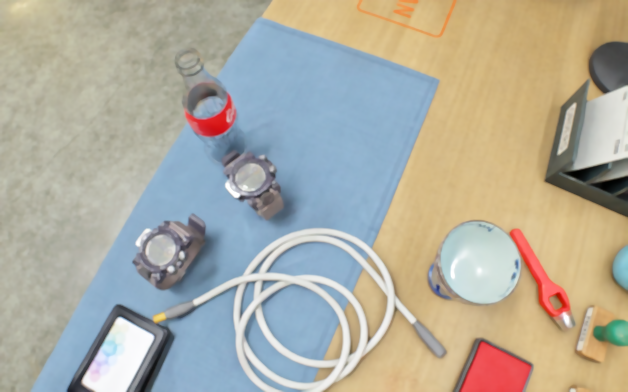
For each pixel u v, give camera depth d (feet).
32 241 4.521
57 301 4.281
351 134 1.628
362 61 1.752
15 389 3.959
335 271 1.446
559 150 1.505
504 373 1.280
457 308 1.399
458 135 1.630
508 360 1.294
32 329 4.174
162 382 1.316
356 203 1.531
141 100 5.163
